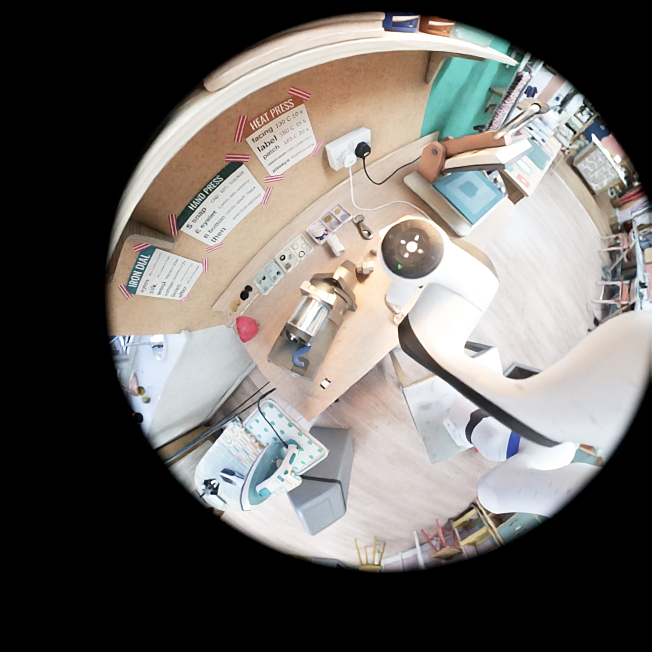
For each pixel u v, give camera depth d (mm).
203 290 391
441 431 503
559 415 68
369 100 322
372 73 242
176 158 126
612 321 63
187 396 584
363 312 549
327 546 860
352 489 1136
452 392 527
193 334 443
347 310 547
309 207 539
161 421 396
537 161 912
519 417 95
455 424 455
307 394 498
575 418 57
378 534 988
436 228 172
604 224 1956
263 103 176
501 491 158
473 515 977
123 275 125
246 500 177
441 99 450
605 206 2103
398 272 182
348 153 406
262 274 542
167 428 470
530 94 474
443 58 226
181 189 174
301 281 551
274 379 497
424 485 1178
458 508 1108
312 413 488
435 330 208
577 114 1603
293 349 337
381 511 1086
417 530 1020
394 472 1200
